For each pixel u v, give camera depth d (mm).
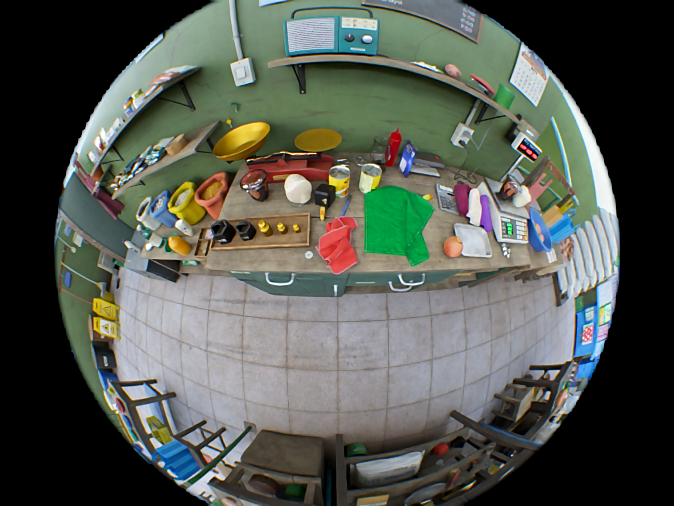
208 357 1102
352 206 645
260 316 1283
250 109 507
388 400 1028
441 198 664
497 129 458
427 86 398
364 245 582
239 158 493
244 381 1056
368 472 452
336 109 558
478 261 567
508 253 558
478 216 598
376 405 1013
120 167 415
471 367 1078
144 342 1012
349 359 1174
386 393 1055
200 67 222
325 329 1262
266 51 269
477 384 992
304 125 628
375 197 654
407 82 404
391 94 470
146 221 753
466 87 246
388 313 1311
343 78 420
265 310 1303
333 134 573
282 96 479
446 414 907
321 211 595
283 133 658
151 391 602
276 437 788
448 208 641
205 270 1260
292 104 521
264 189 591
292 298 1348
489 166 705
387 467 465
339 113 577
